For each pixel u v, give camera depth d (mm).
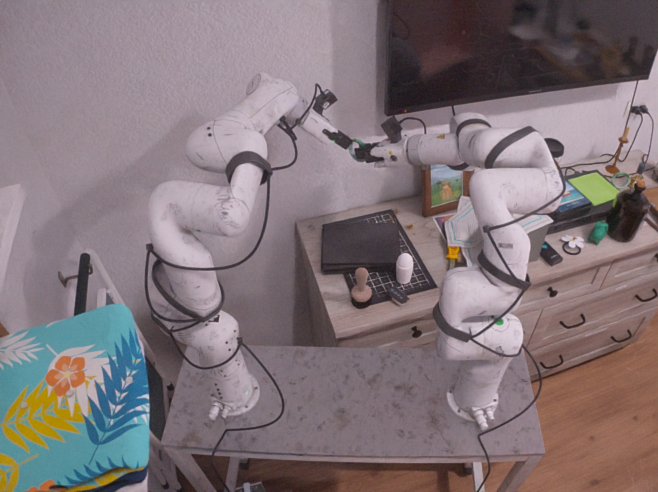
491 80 1359
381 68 1359
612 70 1455
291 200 1586
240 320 1909
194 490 1814
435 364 1253
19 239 1028
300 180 1543
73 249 1382
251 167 832
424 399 1183
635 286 1730
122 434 543
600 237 1474
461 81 1335
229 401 1141
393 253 1451
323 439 1117
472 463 1676
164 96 1232
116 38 1096
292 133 1057
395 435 1119
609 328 1909
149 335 1819
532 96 1577
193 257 844
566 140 1762
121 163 1320
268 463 1894
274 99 989
